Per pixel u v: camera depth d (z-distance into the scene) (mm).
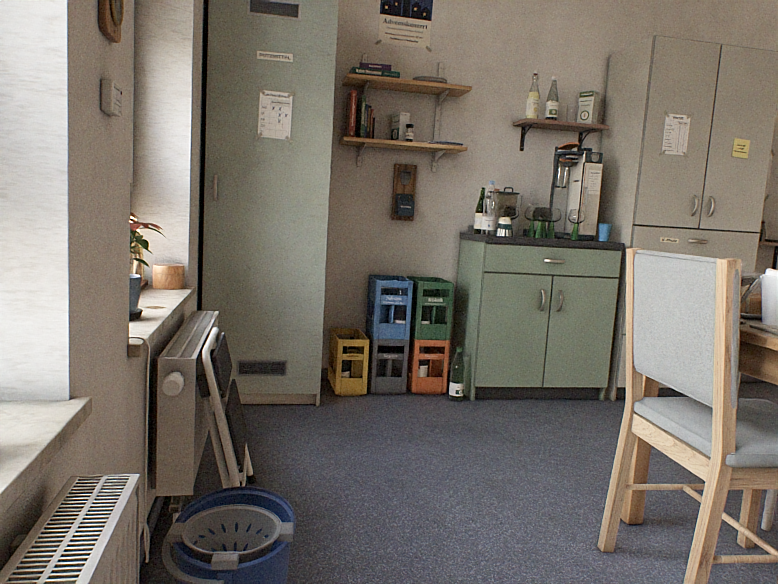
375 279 3301
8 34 927
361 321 3604
